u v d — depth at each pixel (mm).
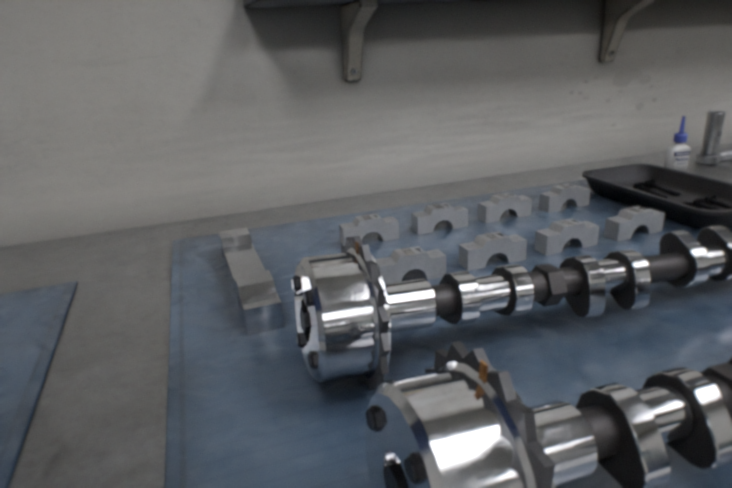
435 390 187
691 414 226
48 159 620
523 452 171
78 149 627
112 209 661
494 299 340
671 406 225
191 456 282
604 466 226
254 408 317
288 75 679
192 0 615
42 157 617
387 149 758
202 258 552
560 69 809
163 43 620
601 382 323
